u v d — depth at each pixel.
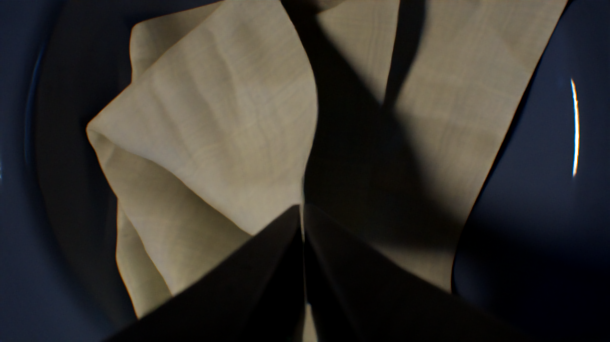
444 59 0.160
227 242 0.143
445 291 0.053
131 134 0.144
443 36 0.160
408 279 0.057
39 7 0.137
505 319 0.143
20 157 0.138
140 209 0.145
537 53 0.146
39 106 0.142
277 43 0.137
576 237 0.142
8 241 0.138
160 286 0.146
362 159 0.159
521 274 0.146
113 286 0.148
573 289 0.142
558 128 0.147
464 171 0.161
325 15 0.154
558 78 0.145
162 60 0.147
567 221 0.142
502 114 0.152
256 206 0.126
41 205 0.141
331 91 0.159
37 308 0.138
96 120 0.150
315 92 0.123
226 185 0.135
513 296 0.145
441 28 0.160
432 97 0.161
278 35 0.137
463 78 0.157
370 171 0.158
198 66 0.143
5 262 0.137
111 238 0.155
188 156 0.140
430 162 0.162
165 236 0.139
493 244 0.156
